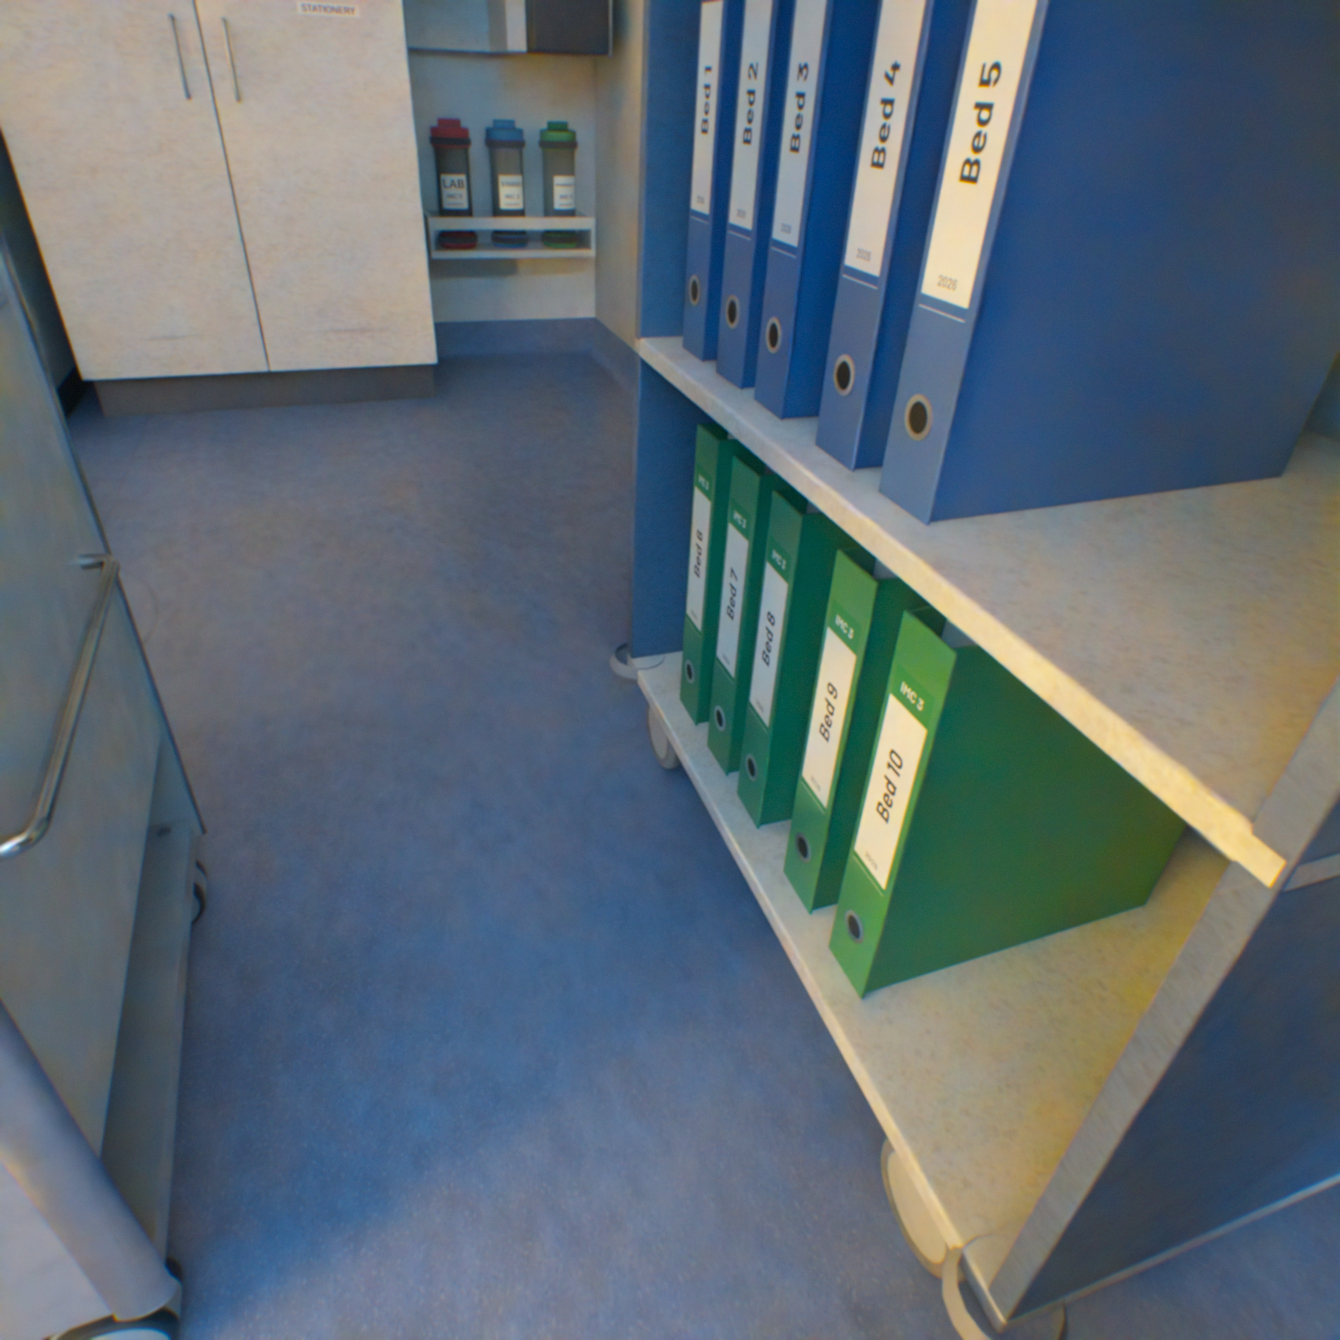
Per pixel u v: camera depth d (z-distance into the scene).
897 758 0.560
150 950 0.711
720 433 0.812
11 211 1.883
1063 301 0.451
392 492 1.787
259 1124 0.711
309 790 1.042
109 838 0.587
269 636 1.318
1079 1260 0.470
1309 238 0.485
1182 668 0.382
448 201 2.333
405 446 2.008
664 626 1.028
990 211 0.411
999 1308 0.493
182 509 1.678
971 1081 0.611
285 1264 0.629
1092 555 0.474
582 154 2.481
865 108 0.491
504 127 2.315
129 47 1.711
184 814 0.834
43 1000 0.440
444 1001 0.813
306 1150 0.696
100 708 0.617
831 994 0.665
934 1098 0.600
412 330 2.156
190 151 1.828
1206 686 0.371
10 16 1.634
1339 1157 0.541
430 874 0.941
